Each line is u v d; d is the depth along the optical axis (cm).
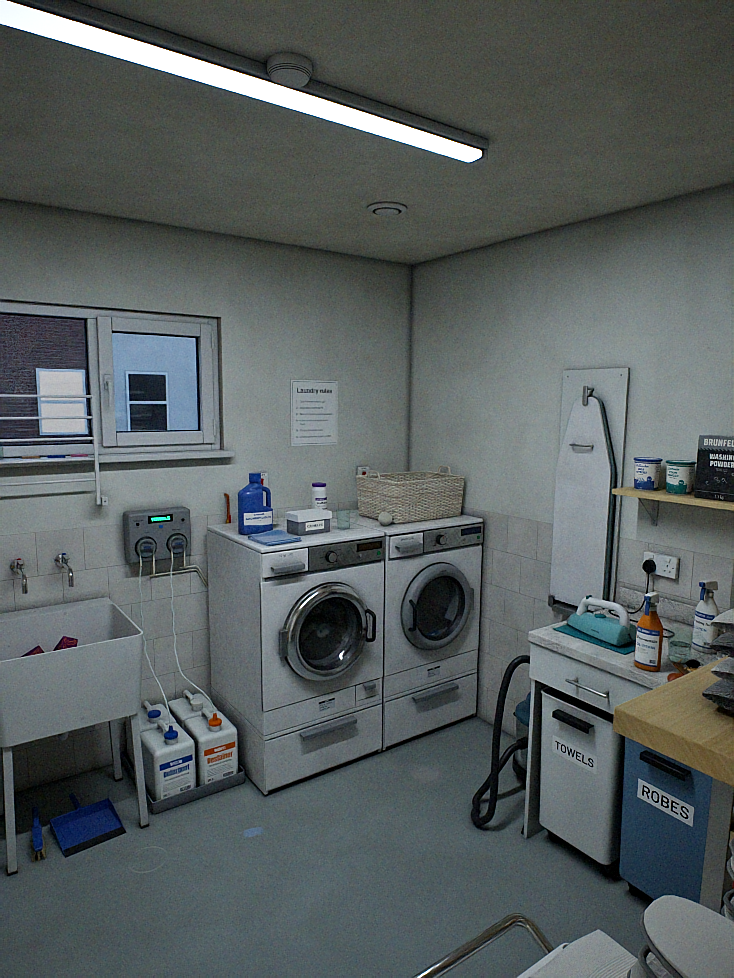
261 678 284.7
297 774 300.1
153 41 140.5
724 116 180.8
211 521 332.6
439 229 305.8
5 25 139.1
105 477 299.5
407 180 238.2
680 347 257.1
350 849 258.4
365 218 288.6
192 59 145.8
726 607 249.9
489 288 337.8
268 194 255.8
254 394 338.0
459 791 298.1
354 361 371.6
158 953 207.8
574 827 246.9
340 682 308.5
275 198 260.9
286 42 146.2
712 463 235.5
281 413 348.5
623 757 232.3
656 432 268.2
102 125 191.3
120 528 306.3
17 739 235.5
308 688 298.1
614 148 205.4
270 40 145.4
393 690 329.1
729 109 176.4
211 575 324.3
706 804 202.0
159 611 322.3
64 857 251.3
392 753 330.2
